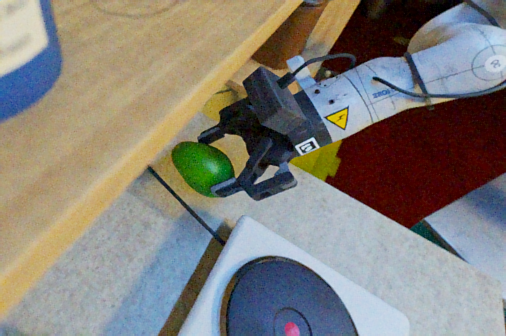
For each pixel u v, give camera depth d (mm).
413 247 502
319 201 549
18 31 114
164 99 146
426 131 1948
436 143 1880
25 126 128
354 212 539
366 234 512
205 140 461
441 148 1853
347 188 1598
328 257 480
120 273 441
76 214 107
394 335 360
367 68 367
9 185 108
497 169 1769
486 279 474
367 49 2606
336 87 370
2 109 125
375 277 464
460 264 488
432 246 506
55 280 428
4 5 105
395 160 1758
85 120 132
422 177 1687
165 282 437
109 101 142
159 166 576
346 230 514
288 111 321
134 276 439
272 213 526
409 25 2987
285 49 648
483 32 314
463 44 316
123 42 177
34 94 134
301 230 508
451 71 324
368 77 359
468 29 324
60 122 131
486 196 653
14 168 113
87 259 451
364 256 485
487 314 440
